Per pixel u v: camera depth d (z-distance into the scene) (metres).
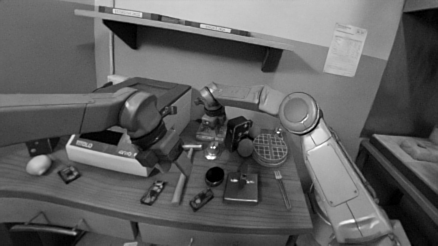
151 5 0.672
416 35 0.806
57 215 0.333
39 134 0.141
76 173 0.374
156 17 0.515
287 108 0.303
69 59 0.574
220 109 0.521
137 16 0.507
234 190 0.452
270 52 0.771
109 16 0.482
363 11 0.758
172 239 0.377
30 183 0.318
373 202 0.184
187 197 0.420
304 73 0.812
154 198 0.387
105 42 0.691
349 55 0.805
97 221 0.346
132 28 0.661
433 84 0.897
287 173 0.582
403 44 0.813
